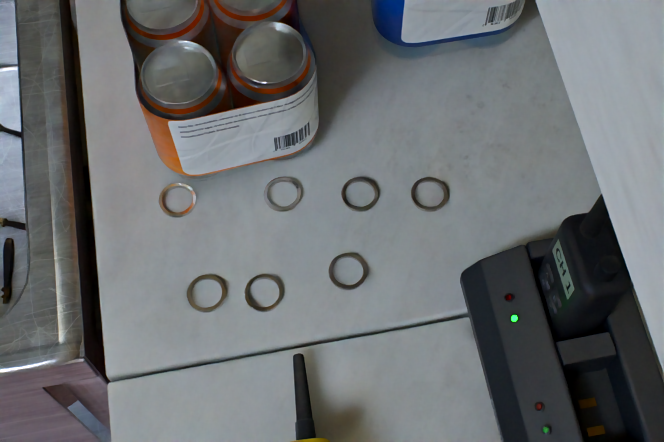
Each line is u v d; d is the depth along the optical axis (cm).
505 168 77.1
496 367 67.2
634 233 16.4
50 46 82.5
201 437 68.0
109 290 72.9
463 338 71.0
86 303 74.6
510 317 66.8
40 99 80.4
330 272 72.9
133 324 71.7
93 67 81.7
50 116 79.5
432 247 74.2
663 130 14.6
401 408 68.8
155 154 77.9
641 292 16.6
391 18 76.7
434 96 80.1
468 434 67.9
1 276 103.9
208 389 69.5
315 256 73.9
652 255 15.8
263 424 68.4
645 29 14.6
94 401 87.8
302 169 77.2
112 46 82.6
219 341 71.0
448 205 75.7
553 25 18.8
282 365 70.2
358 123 79.1
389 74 81.1
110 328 71.5
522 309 67.0
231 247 74.3
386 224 75.1
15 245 105.5
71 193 76.6
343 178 76.9
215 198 76.2
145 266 73.7
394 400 69.0
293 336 71.2
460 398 69.1
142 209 75.8
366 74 81.1
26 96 80.5
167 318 71.8
